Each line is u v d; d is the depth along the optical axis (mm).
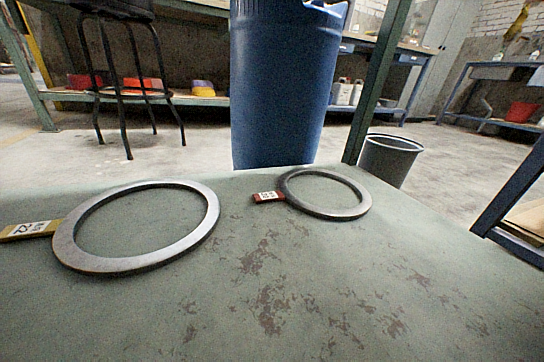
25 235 291
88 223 335
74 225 312
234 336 212
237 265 289
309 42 498
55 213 348
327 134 1920
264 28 487
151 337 205
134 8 858
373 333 226
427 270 312
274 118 582
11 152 1008
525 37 2378
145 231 330
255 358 197
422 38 2335
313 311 242
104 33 836
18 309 216
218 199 429
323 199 467
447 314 253
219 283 262
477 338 232
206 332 213
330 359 202
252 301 246
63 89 1304
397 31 500
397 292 274
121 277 257
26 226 304
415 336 228
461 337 231
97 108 1103
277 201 443
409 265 317
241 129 646
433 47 2438
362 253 331
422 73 2268
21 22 1241
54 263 266
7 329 200
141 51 1814
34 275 250
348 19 1978
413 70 2501
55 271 257
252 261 297
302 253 319
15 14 1218
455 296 277
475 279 305
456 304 266
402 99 2675
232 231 348
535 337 238
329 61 557
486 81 2822
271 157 645
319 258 314
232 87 628
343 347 212
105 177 881
